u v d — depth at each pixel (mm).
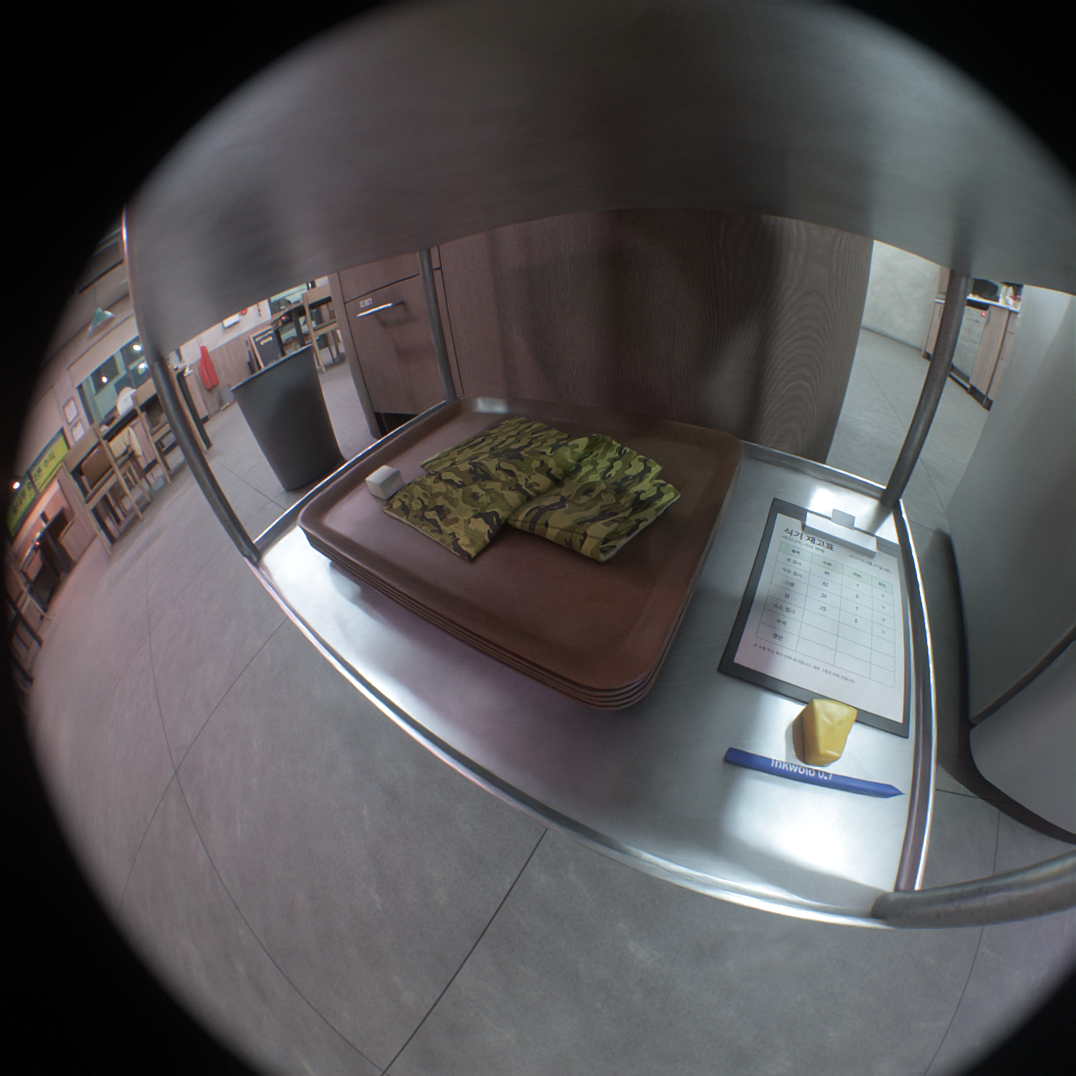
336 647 269
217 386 2984
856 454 864
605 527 281
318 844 274
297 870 241
